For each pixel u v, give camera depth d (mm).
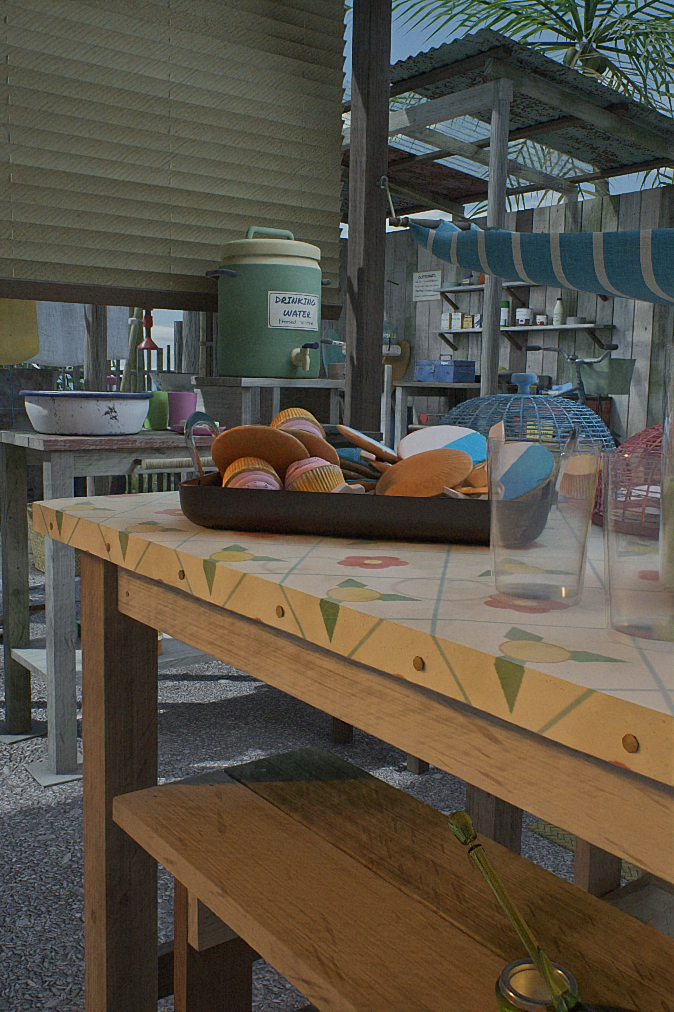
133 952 1171
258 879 926
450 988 768
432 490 929
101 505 1099
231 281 2574
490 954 814
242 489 912
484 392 4704
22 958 1548
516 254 2333
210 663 3135
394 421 7214
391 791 1127
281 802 1091
